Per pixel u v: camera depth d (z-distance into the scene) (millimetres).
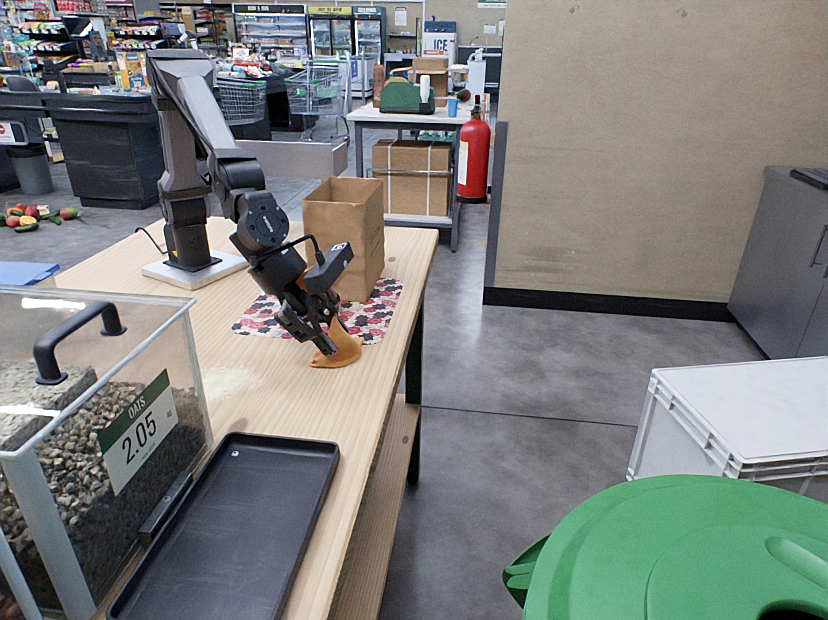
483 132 2525
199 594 478
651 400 1620
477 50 10500
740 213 2535
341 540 536
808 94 2285
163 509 530
